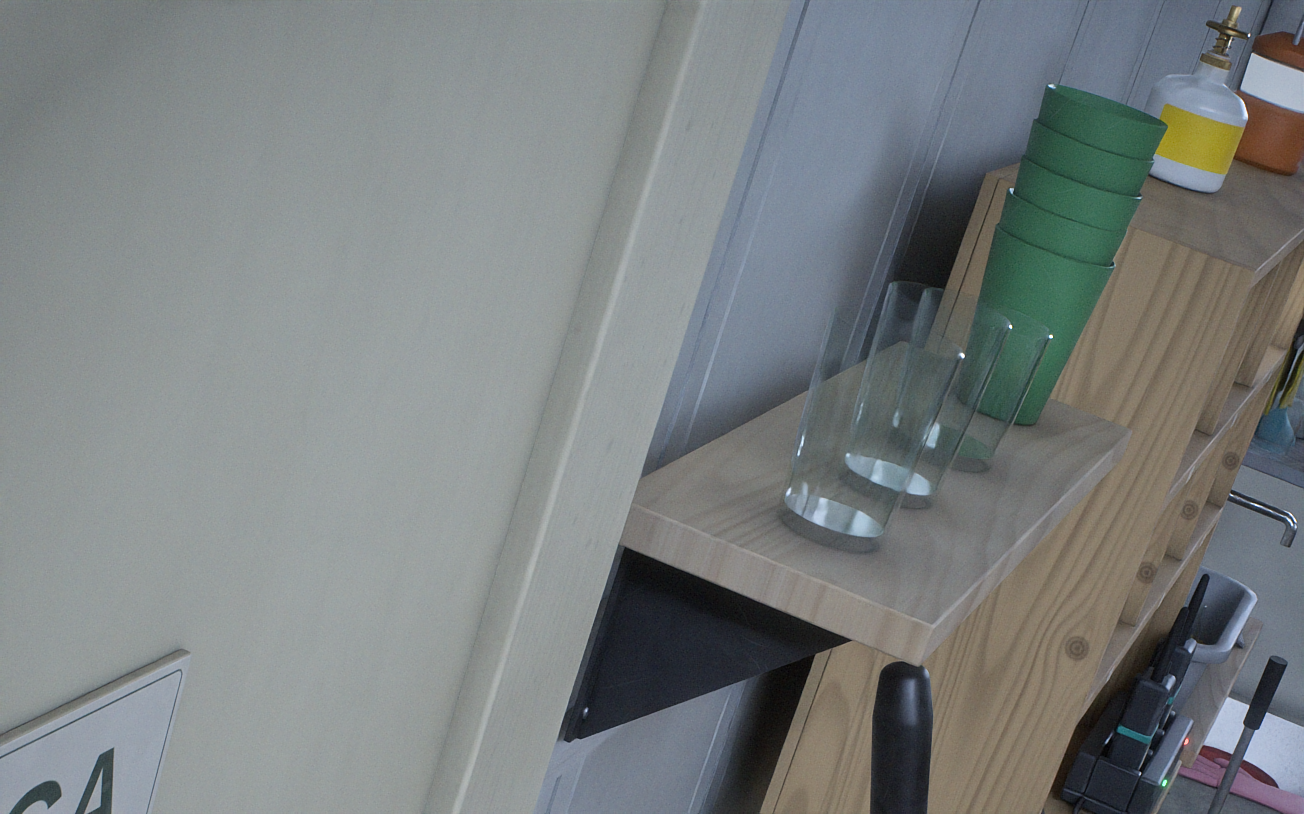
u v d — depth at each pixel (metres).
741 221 1.484
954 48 1.823
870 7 1.562
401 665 0.979
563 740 1.374
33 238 0.606
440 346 0.882
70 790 0.737
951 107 1.893
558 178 0.925
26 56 0.572
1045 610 1.896
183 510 0.743
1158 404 1.830
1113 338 1.827
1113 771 2.507
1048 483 1.532
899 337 2.059
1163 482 1.844
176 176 0.659
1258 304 2.062
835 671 1.960
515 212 0.898
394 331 0.838
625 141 0.978
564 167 0.926
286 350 0.765
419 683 1.008
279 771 0.902
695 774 1.999
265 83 0.684
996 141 2.108
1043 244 1.590
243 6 0.656
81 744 0.732
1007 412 1.636
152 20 0.616
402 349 0.851
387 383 0.851
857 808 1.985
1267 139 2.389
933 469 1.479
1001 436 1.604
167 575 0.750
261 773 0.887
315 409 0.803
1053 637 1.900
